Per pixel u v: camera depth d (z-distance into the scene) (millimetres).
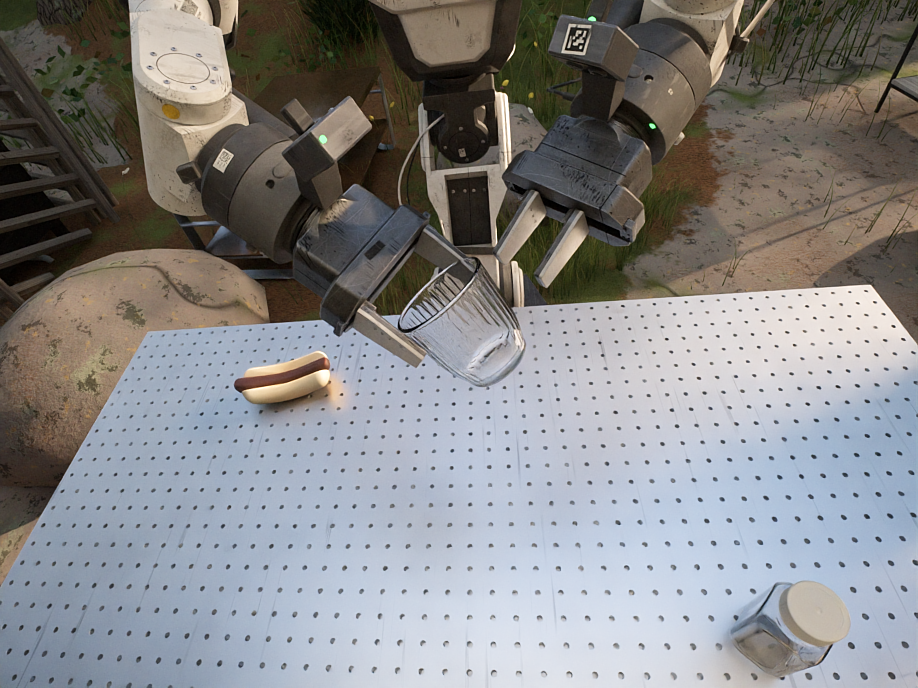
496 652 497
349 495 635
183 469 695
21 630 571
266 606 556
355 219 371
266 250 367
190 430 740
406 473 646
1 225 2085
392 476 645
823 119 2436
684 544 541
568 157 376
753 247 1879
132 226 2630
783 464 585
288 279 2130
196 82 338
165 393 798
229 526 628
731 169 2245
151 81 323
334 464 669
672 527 555
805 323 721
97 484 697
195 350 857
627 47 302
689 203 2115
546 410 681
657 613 501
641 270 1876
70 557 627
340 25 3159
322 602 551
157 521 646
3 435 1332
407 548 590
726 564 522
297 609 550
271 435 715
